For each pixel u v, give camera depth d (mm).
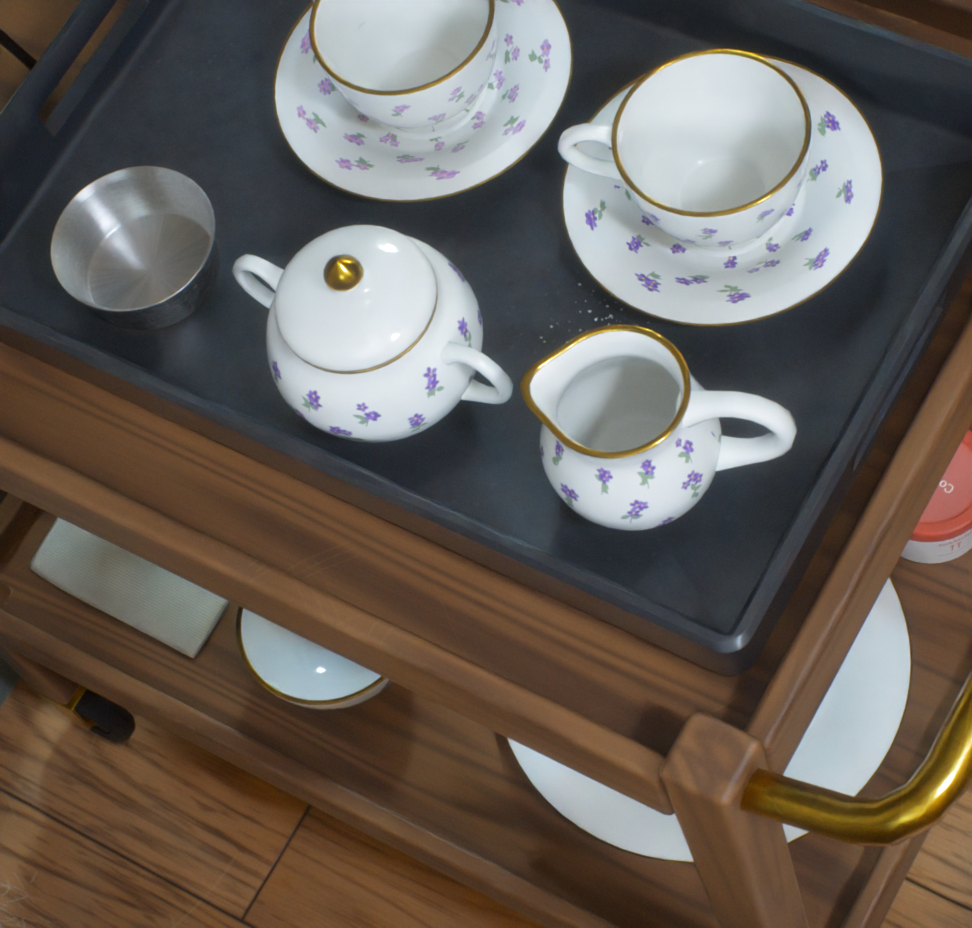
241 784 1865
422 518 1053
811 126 1073
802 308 1110
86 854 1864
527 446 1105
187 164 1209
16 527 1677
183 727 1578
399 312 1046
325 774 1567
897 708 1497
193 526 1128
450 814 1539
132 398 1147
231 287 1172
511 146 1153
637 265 1115
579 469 1026
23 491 1162
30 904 1854
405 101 1127
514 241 1154
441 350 1062
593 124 1097
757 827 1048
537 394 1023
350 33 1182
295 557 1111
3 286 1197
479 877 1494
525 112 1161
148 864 1851
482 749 1554
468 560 1095
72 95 1223
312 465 1071
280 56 1201
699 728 998
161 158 1213
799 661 1020
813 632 1024
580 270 1140
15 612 1660
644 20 1192
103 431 1159
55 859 1867
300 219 1182
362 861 1820
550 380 1029
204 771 1876
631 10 1193
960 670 1519
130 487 1143
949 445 1084
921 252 1111
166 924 1827
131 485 1144
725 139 1135
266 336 1089
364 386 1058
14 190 1202
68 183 1217
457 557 1096
